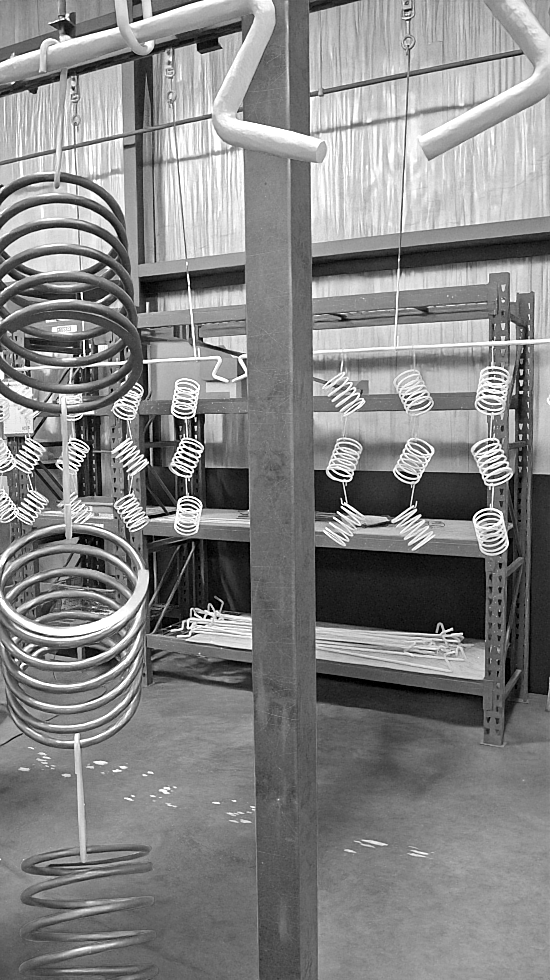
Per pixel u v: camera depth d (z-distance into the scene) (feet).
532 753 10.642
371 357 14.273
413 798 9.449
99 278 1.282
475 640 12.809
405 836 8.583
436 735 11.322
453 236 12.780
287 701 3.900
